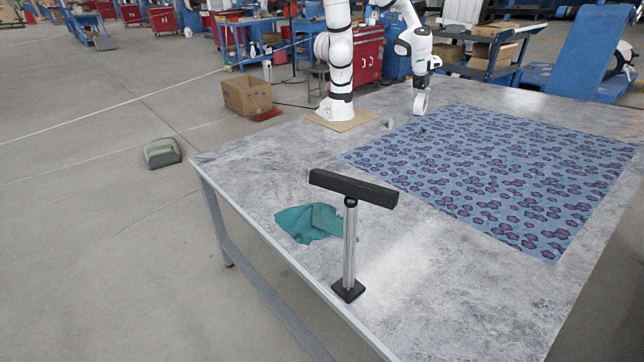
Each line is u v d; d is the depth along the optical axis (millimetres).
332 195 1031
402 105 1723
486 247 807
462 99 1769
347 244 622
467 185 1046
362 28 3725
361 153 1268
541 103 1665
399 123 1513
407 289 709
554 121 1460
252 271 1367
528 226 866
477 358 575
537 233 842
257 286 1298
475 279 724
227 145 1384
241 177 1150
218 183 1122
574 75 3071
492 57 2545
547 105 1637
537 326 623
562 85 3169
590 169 1099
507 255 782
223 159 1275
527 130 1389
